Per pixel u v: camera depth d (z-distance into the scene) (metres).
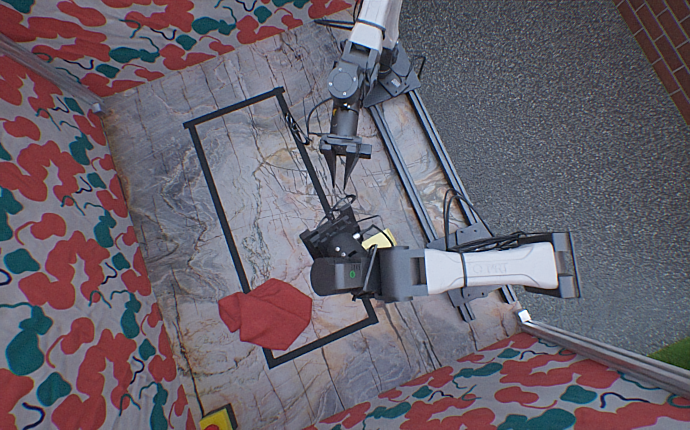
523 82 1.920
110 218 0.853
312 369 0.872
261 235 0.928
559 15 1.988
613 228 1.785
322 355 0.877
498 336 0.884
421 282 0.472
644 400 0.474
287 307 0.892
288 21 0.997
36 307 0.574
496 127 1.877
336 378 0.868
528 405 0.569
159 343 0.845
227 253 0.920
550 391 0.582
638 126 1.876
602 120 1.882
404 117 0.983
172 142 0.972
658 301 1.724
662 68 1.883
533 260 0.421
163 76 1.005
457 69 1.934
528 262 0.421
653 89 1.911
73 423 0.556
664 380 0.470
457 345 0.880
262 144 0.970
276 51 1.018
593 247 1.769
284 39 1.024
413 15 1.990
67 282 0.654
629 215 1.796
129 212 0.939
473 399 0.658
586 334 1.699
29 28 0.723
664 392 0.473
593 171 1.835
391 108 0.987
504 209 1.802
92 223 0.784
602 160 1.845
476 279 0.423
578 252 1.765
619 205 1.804
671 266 1.752
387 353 0.878
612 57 1.944
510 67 1.935
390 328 0.888
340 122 0.604
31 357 0.533
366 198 0.944
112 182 0.921
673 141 1.861
